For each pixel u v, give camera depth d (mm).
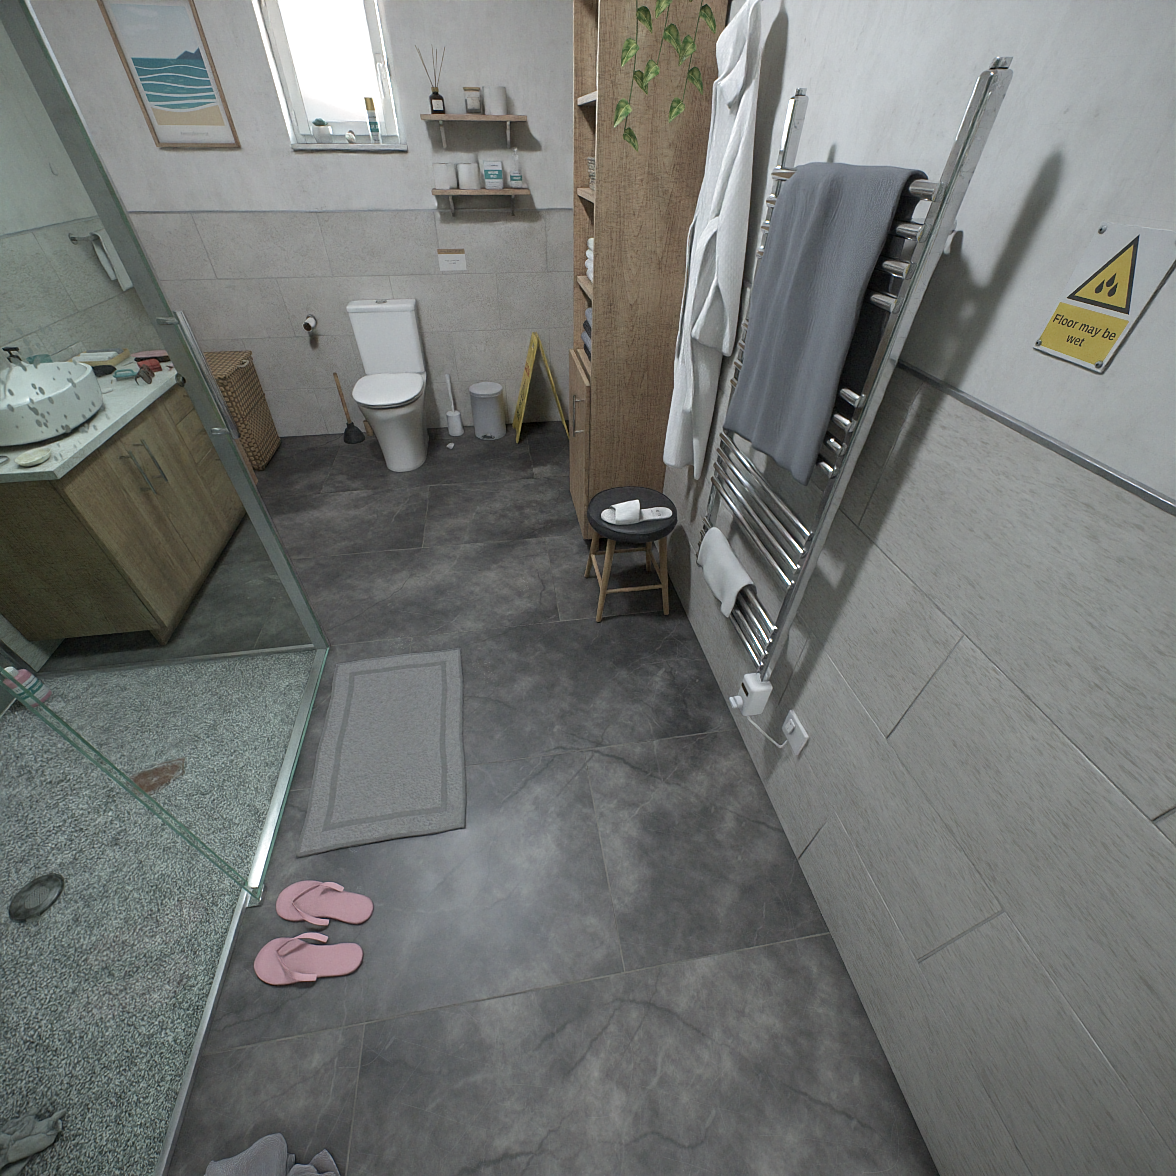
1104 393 599
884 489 946
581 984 1199
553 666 1923
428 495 2840
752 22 1105
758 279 1104
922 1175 981
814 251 904
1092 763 642
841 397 897
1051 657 677
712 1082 1076
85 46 2190
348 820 1477
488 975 1211
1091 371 610
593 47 1651
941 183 668
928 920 945
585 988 1194
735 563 1396
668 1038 1128
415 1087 1067
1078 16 588
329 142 2507
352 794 1537
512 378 3365
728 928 1287
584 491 2228
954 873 874
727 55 1193
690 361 1525
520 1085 1070
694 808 1518
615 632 2058
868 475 986
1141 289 553
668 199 1584
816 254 904
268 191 2585
